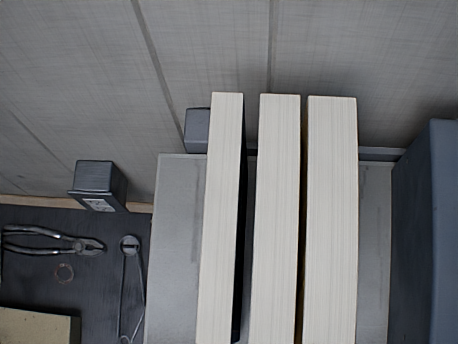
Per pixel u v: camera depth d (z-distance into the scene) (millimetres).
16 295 943
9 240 976
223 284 332
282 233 341
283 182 350
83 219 983
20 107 583
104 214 985
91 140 683
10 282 951
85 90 536
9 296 943
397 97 512
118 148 709
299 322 350
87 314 930
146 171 805
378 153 542
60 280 950
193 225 548
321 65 463
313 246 337
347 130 359
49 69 490
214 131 362
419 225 427
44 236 976
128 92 538
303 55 449
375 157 552
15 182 919
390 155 543
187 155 570
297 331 361
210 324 325
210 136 361
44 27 415
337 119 362
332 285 329
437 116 548
